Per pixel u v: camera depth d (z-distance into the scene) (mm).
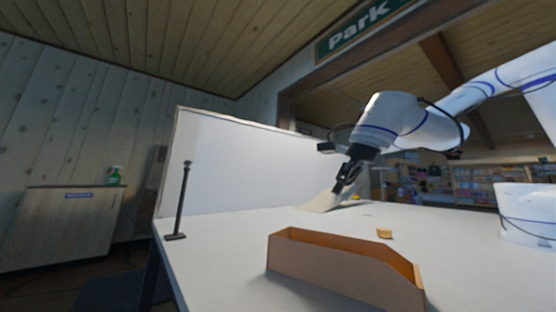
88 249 1513
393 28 1049
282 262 402
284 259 401
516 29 1512
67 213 1477
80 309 1008
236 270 410
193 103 2562
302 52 1749
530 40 1623
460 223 939
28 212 1360
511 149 5701
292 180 1500
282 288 346
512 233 647
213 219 902
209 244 565
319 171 1744
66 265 1458
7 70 1606
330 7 1356
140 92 2194
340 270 339
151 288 787
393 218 1027
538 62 541
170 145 960
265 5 1352
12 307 1022
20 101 1621
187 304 297
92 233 1543
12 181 1523
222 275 387
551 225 588
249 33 1617
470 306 308
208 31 1605
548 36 1575
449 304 311
